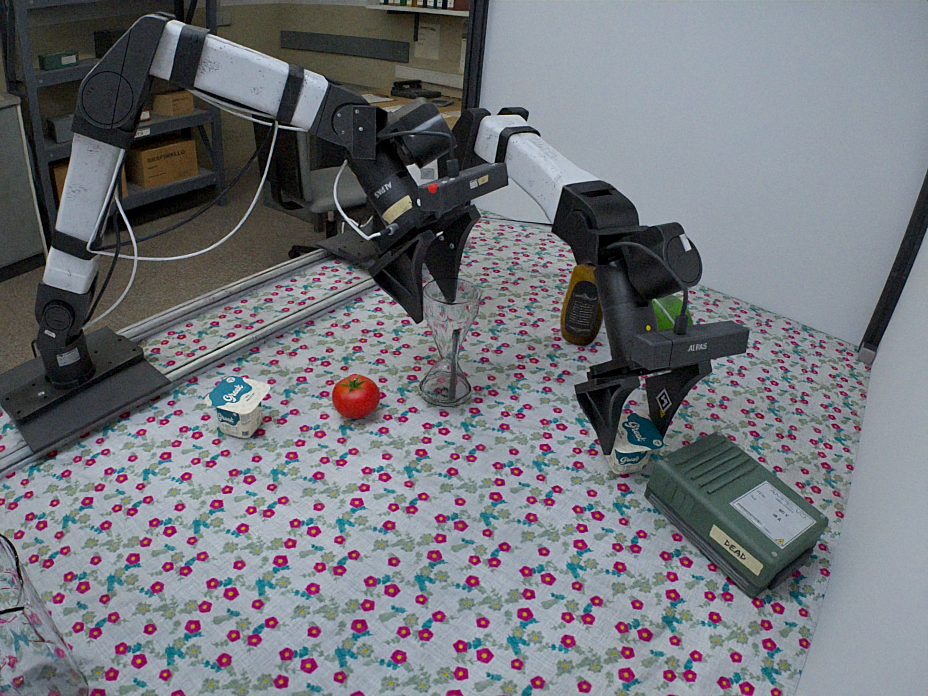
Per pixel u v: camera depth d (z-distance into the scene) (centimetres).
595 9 105.7
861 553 48.6
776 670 47.4
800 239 100.6
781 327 104.2
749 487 59.7
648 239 59.2
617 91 110.3
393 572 55.0
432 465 67.9
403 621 50.6
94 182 56.7
